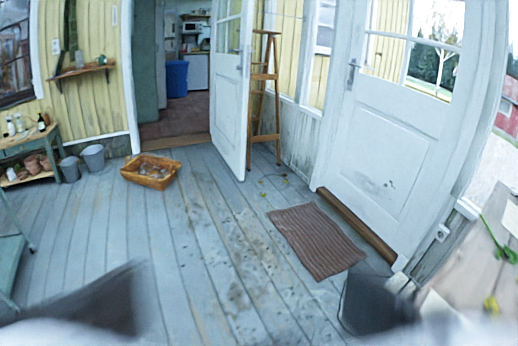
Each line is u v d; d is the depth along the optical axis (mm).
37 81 1364
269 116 2345
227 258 1233
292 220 1525
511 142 5735
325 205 1689
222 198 1697
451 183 783
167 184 1776
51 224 1237
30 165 1433
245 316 937
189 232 1379
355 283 76
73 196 1540
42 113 1547
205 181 1873
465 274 226
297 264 1218
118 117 1970
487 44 454
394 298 52
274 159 2272
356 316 71
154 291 996
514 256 219
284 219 1531
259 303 1002
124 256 1151
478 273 221
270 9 1911
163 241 1292
